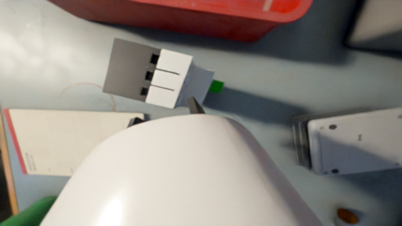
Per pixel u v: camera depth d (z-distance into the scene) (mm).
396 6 105
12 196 214
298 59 153
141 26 143
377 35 118
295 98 164
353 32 135
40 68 164
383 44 131
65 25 151
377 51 149
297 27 145
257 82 161
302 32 146
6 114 174
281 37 148
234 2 139
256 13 92
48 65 163
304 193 197
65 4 119
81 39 155
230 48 152
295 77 158
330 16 142
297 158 183
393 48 138
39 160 190
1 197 1184
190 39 151
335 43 148
